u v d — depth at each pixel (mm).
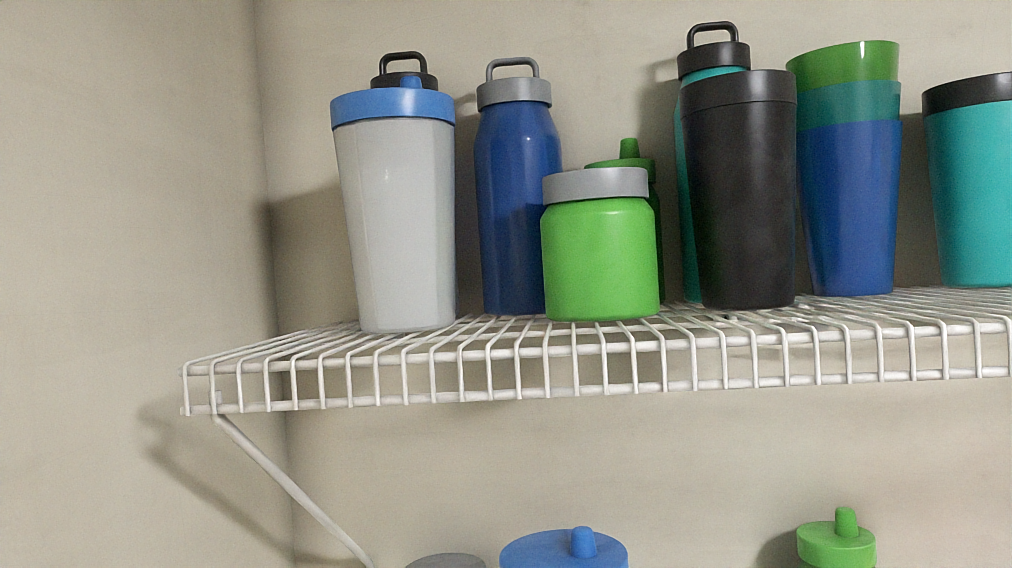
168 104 554
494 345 711
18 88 404
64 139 437
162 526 512
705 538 699
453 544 721
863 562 606
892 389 679
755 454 692
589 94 694
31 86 414
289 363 423
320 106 718
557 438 708
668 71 687
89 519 438
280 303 729
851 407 682
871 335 393
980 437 673
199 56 606
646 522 703
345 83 715
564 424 707
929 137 610
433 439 720
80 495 432
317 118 719
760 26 678
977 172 575
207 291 594
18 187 399
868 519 685
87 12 467
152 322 514
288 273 727
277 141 723
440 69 706
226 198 637
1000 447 672
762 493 693
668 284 694
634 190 509
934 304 493
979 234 580
